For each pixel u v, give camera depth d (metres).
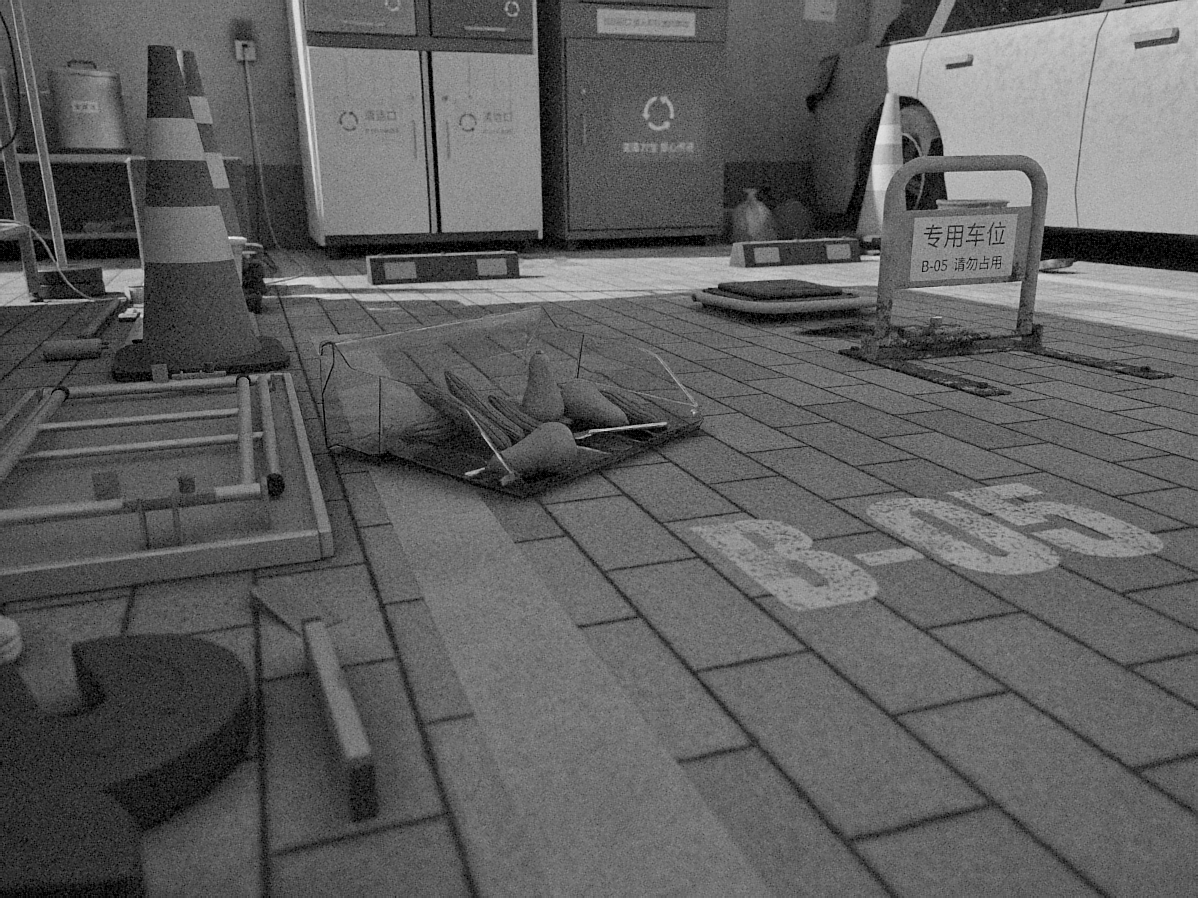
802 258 4.102
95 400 1.720
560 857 0.601
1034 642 0.865
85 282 3.241
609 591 0.974
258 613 0.935
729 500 1.235
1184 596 0.956
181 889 0.581
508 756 0.703
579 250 4.955
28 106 4.645
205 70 4.843
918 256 2.064
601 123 4.754
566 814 0.640
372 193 4.444
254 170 4.877
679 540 1.105
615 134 4.790
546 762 0.695
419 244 5.390
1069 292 3.142
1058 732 0.730
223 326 2.066
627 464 1.388
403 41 4.342
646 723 0.742
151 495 1.036
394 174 4.454
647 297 3.157
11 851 0.477
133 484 1.261
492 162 4.586
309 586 0.993
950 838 0.617
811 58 5.884
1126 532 1.117
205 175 2.038
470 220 4.620
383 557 1.065
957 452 1.431
